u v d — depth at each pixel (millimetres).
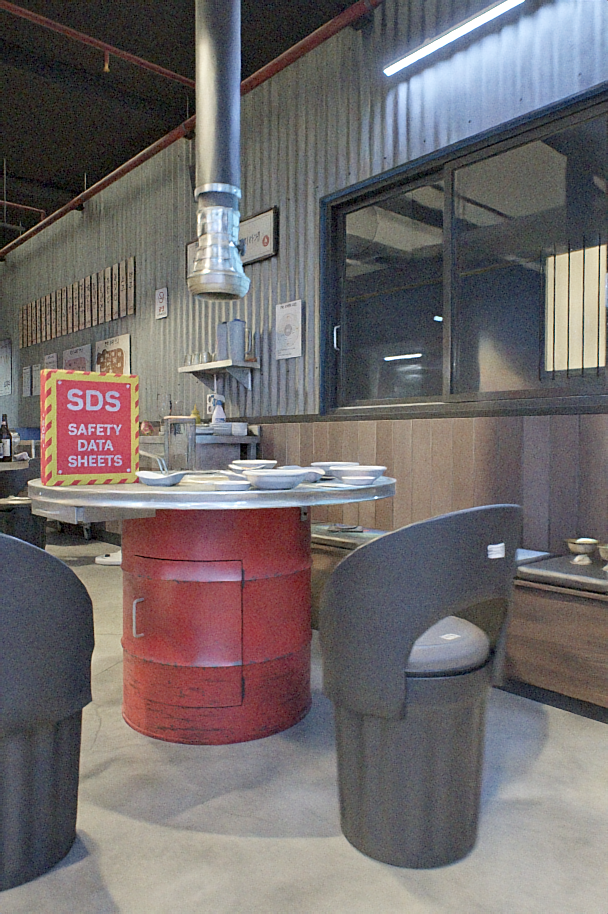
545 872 1245
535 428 2453
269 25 3265
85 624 1243
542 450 2433
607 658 1865
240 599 1772
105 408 1824
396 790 1242
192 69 3652
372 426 3073
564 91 2359
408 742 1235
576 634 1933
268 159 3658
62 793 1266
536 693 2064
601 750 1738
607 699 1867
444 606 1174
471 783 1276
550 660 1995
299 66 3432
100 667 2367
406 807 1245
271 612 1819
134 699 1859
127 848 1315
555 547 2400
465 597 1182
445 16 2746
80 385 1781
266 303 3681
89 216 5431
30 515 4283
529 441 2472
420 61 2855
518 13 2494
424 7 2819
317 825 1396
